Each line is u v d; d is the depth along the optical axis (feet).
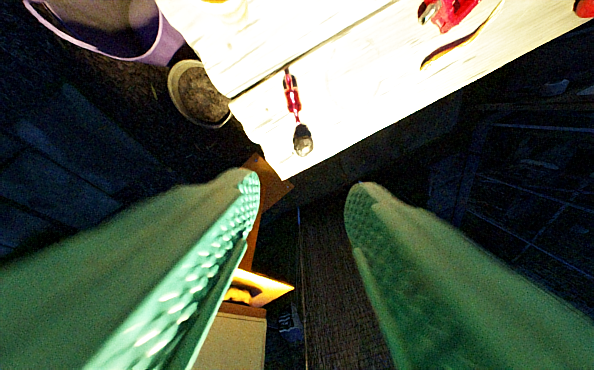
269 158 0.937
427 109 3.599
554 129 2.783
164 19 1.598
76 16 1.549
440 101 3.530
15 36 1.933
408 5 0.640
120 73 2.345
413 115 3.627
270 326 8.084
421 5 0.646
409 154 4.270
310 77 0.732
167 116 2.791
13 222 3.357
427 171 4.467
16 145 2.587
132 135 2.847
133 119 2.715
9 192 2.991
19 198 3.092
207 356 0.967
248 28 0.599
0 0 1.754
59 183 3.077
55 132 2.596
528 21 0.742
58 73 2.208
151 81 2.472
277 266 6.285
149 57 1.762
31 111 2.380
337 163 4.022
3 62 2.038
